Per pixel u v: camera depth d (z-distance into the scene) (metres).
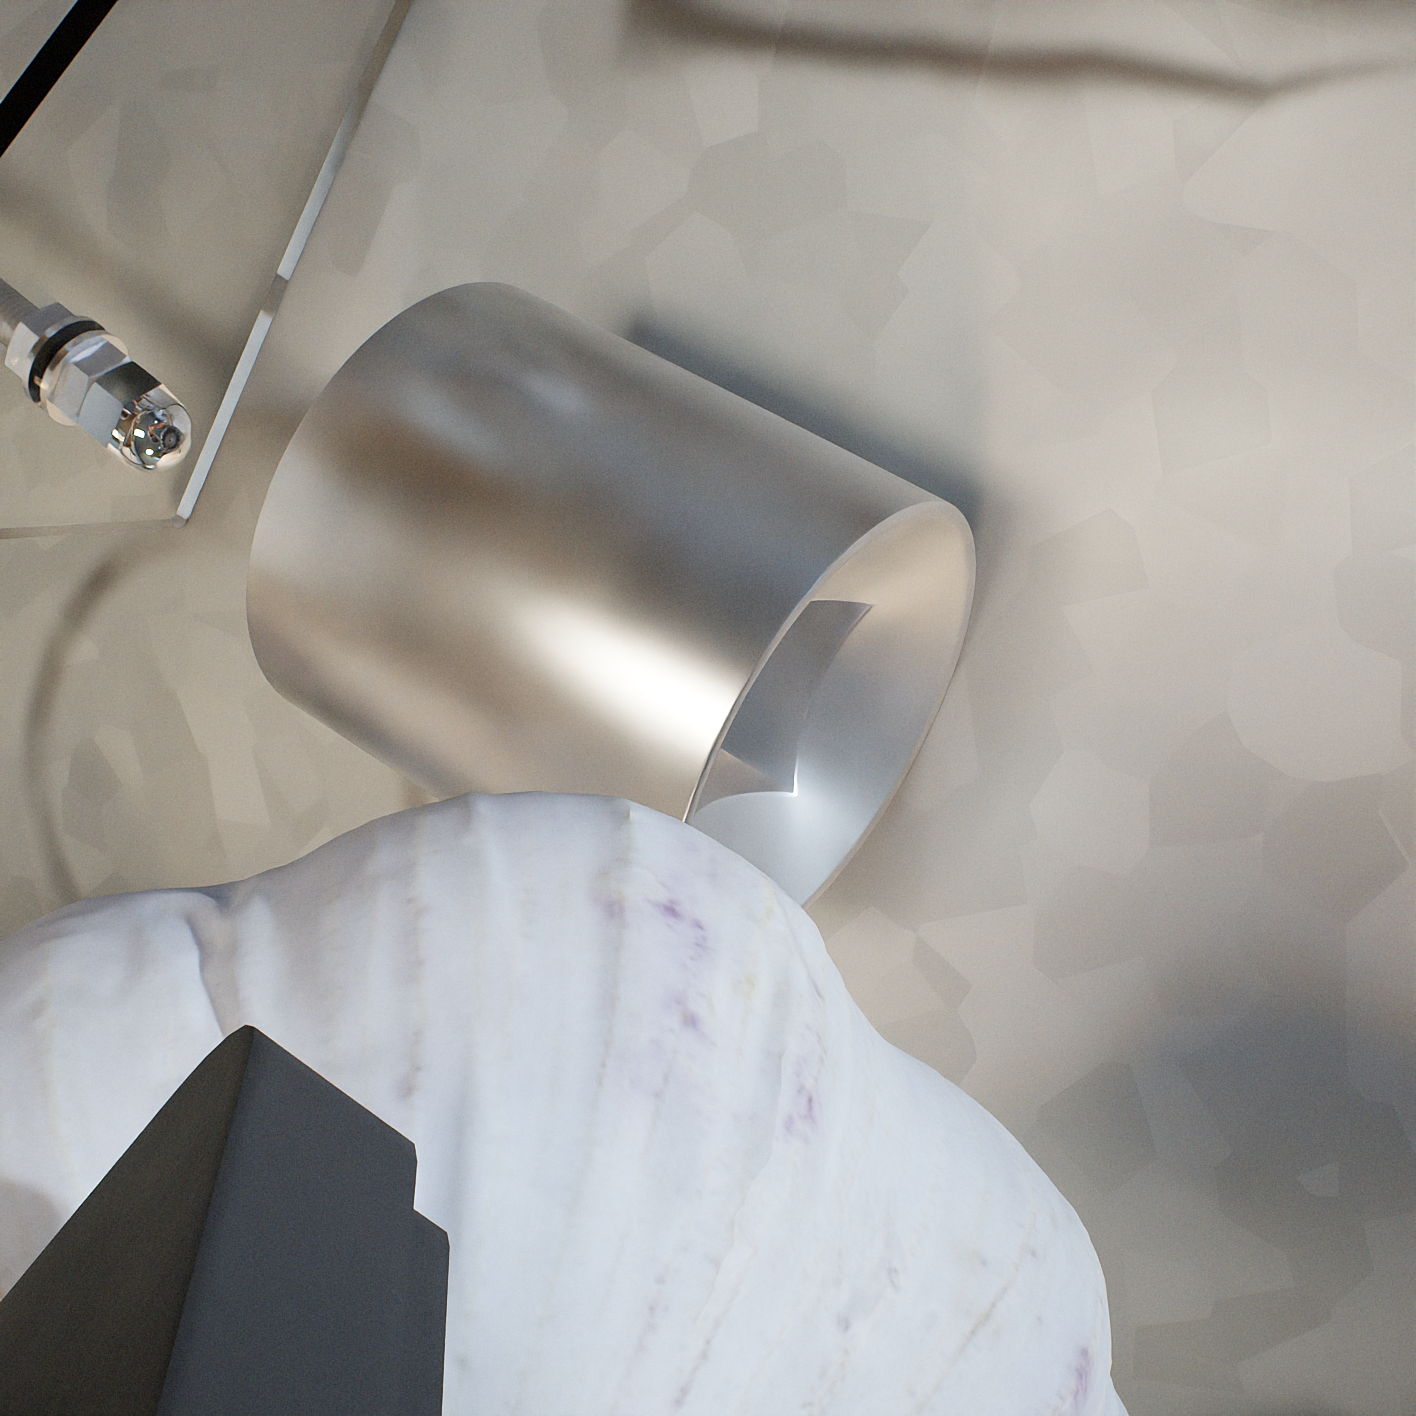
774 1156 0.067
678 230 0.197
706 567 0.157
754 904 0.076
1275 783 0.175
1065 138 0.177
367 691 0.172
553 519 0.161
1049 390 0.181
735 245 0.194
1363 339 0.167
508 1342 0.062
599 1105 0.066
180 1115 0.053
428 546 0.165
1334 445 0.169
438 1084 0.066
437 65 0.208
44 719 0.247
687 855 0.078
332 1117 0.051
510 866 0.074
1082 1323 0.076
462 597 0.163
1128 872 0.183
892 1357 0.069
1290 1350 0.180
